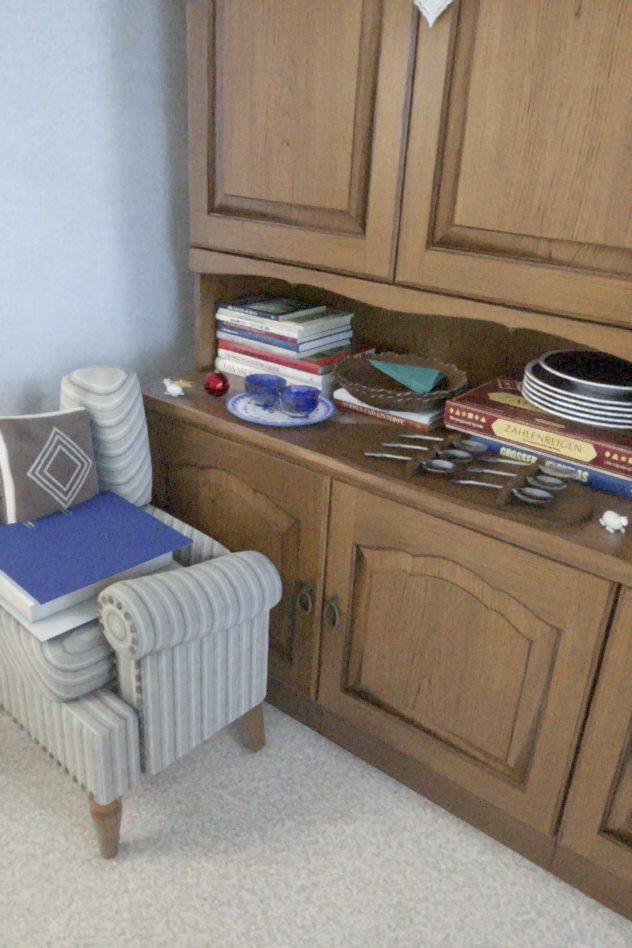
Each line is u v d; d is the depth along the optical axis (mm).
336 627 1583
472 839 1527
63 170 1813
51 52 1707
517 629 1316
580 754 1313
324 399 1685
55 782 1604
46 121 1744
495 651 1354
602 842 1333
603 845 1333
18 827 1500
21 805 1547
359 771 1673
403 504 1384
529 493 1271
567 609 1239
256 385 1804
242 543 1690
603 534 1215
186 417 1649
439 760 1515
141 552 1420
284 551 1620
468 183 1297
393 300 1458
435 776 1577
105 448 1633
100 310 2014
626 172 1143
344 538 1495
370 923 1356
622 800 1292
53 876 1408
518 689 1347
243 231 1631
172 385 1698
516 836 1490
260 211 1597
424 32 1266
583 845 1359
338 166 1442
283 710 1823
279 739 1747
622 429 1396
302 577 1601
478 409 1459
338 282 1524
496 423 1445
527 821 1422
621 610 1182
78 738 1322
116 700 1357
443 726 1483
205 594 1348
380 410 1630
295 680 1715
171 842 1486
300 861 1462
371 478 1385
